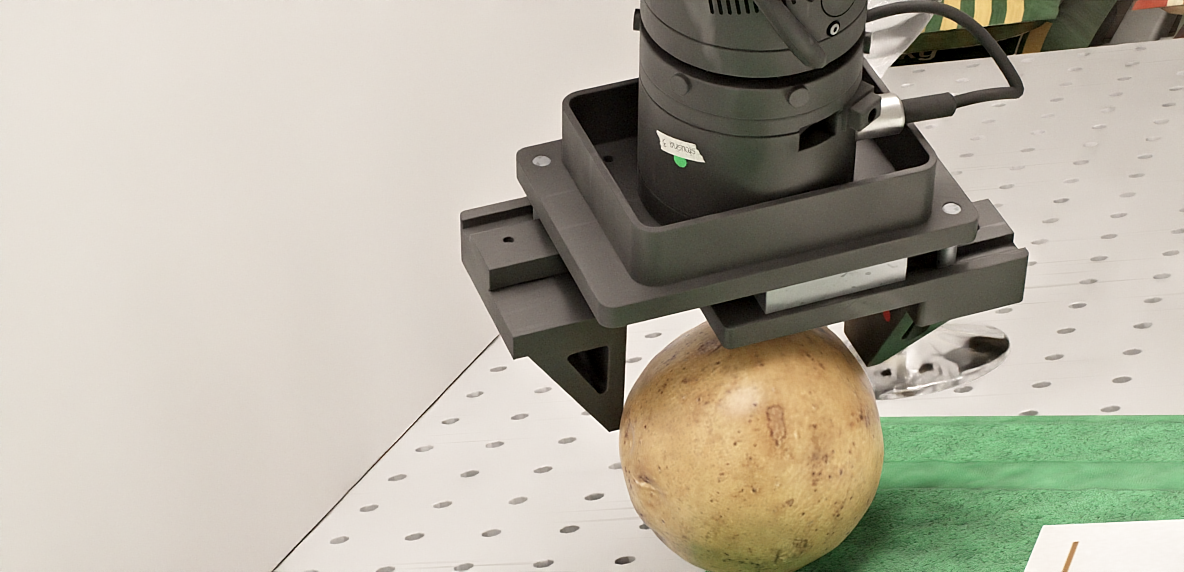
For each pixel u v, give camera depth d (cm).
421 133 102.5
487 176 108.1
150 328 83.1
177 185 85.3
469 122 106.8
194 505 84.8
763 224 74.6
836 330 101.7
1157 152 115.6
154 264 83.6
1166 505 80.9
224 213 87.9
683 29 72.0
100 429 80.1
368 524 91.8
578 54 118.3
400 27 101.5
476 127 107.4
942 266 78.2
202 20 87.5
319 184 94.4
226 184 88.2
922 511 83.6
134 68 83.3
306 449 92.1
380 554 89.1
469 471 94.8
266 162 90.9
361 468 95.9
